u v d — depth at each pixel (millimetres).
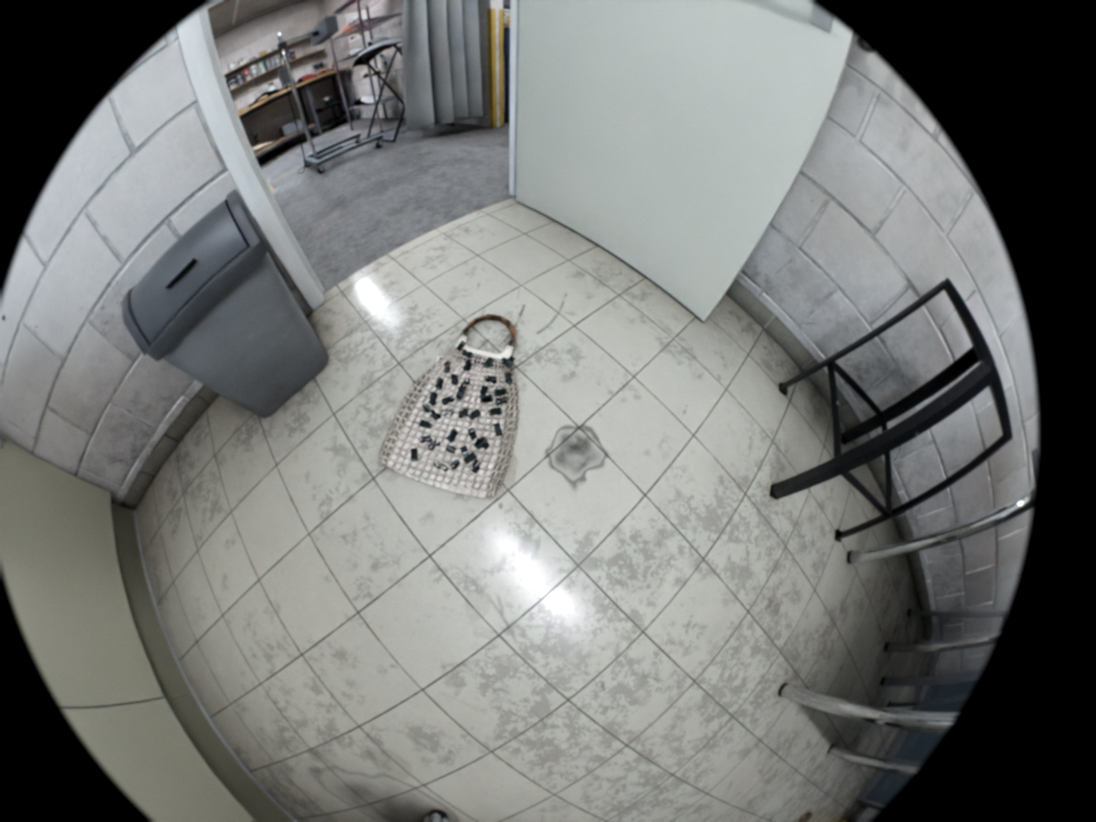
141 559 447
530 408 659
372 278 824
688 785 308
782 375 717
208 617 442
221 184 301
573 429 643
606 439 635
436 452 612
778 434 643
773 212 382
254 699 376
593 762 374
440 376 680
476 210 968
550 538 562
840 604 448
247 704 365
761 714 367
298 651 450
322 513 569
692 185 493
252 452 614
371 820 264
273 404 632
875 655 327
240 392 521
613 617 503
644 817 276
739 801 230
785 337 724
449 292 789
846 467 370
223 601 467
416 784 341
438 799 325
